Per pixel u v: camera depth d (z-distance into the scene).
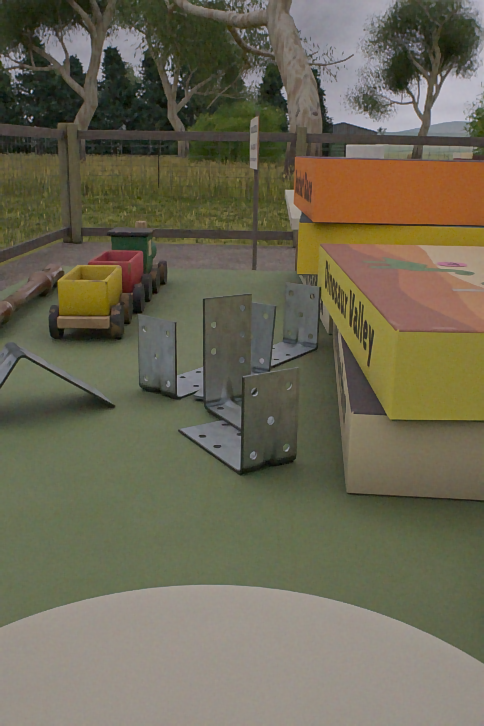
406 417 0.377
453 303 0.431
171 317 0.829
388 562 0.338
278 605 0.225
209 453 0.457
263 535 0.360
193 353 0.683
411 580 0.324
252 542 0.354
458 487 0.398
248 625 0.215
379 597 0.311
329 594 0.313
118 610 0.221
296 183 1.008
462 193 0.774
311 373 0.628
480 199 0.776
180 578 0.323
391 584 0.320
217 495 0.402
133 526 0.367
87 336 0.739
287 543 0.353
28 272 5.699
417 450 0.394
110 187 15.608
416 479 0.399
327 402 0.555
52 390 0.571
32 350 0.684
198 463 0.443
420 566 0.335
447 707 0.183
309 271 0.812
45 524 0.367
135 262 0.856
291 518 0.378
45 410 0.527
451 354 0.368
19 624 0.213
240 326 0.530
